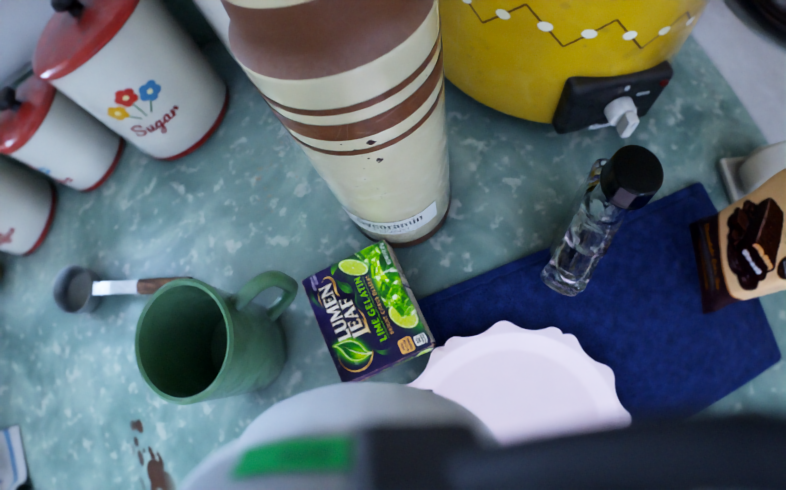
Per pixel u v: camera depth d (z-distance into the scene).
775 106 0.326
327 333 0.289
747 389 0.266
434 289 0.317
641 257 0.299
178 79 0.304
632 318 0.289
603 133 0.333
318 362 0.313
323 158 0.185
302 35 0.112
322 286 0.298
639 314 0.289
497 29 0.236
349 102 0.139
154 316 0.250
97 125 0.349
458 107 0.354
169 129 0.332
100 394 0.327
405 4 0.120
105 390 0.327
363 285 0.292
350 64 0.123
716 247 0.250
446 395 0.291
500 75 0.278
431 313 0.308
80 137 0.328
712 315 0.281
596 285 0.299
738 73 0.340
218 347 0.318
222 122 0.382
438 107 0.183
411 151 0.190
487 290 0.308
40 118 0.277
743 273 0.220
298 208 0.347
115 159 0.380
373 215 0.253
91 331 0.344
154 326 0.252
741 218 0.220
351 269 0.297
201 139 0.368
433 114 0.181
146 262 0.354
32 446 0.321
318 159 0.190
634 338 0.285
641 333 0.285
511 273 0.309
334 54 0.120
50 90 0.283
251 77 0.136
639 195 0.172
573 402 0.279
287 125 0.165
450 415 0.091
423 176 0.222
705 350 0.275
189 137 0.355
